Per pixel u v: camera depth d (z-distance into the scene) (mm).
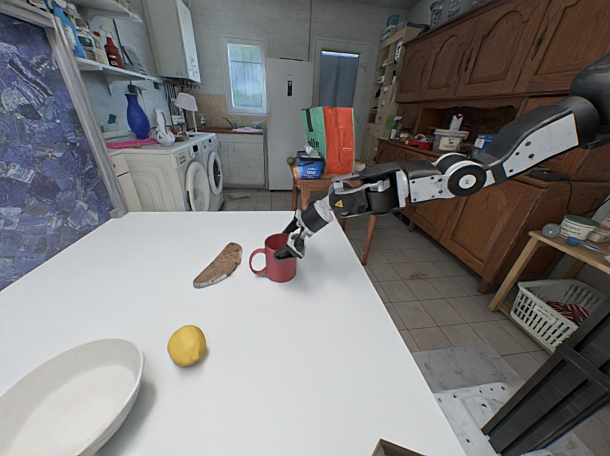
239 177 3209
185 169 1612
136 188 1479
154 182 1478
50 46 569
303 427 289
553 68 1192
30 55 523
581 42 1078
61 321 407
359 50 3162
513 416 428
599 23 1018
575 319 1155
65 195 606
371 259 1871
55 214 578
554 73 1187
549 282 1315
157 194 1517
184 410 299
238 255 596
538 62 1254
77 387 299
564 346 349
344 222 2228
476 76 1635
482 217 1495
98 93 1654
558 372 365
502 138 358
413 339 1215
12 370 331
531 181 1191
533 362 1134
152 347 373
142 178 1451
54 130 577
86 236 664
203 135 2200
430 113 2376
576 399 338
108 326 404
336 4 2907
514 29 1378
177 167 1456
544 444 406
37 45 538
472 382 596
